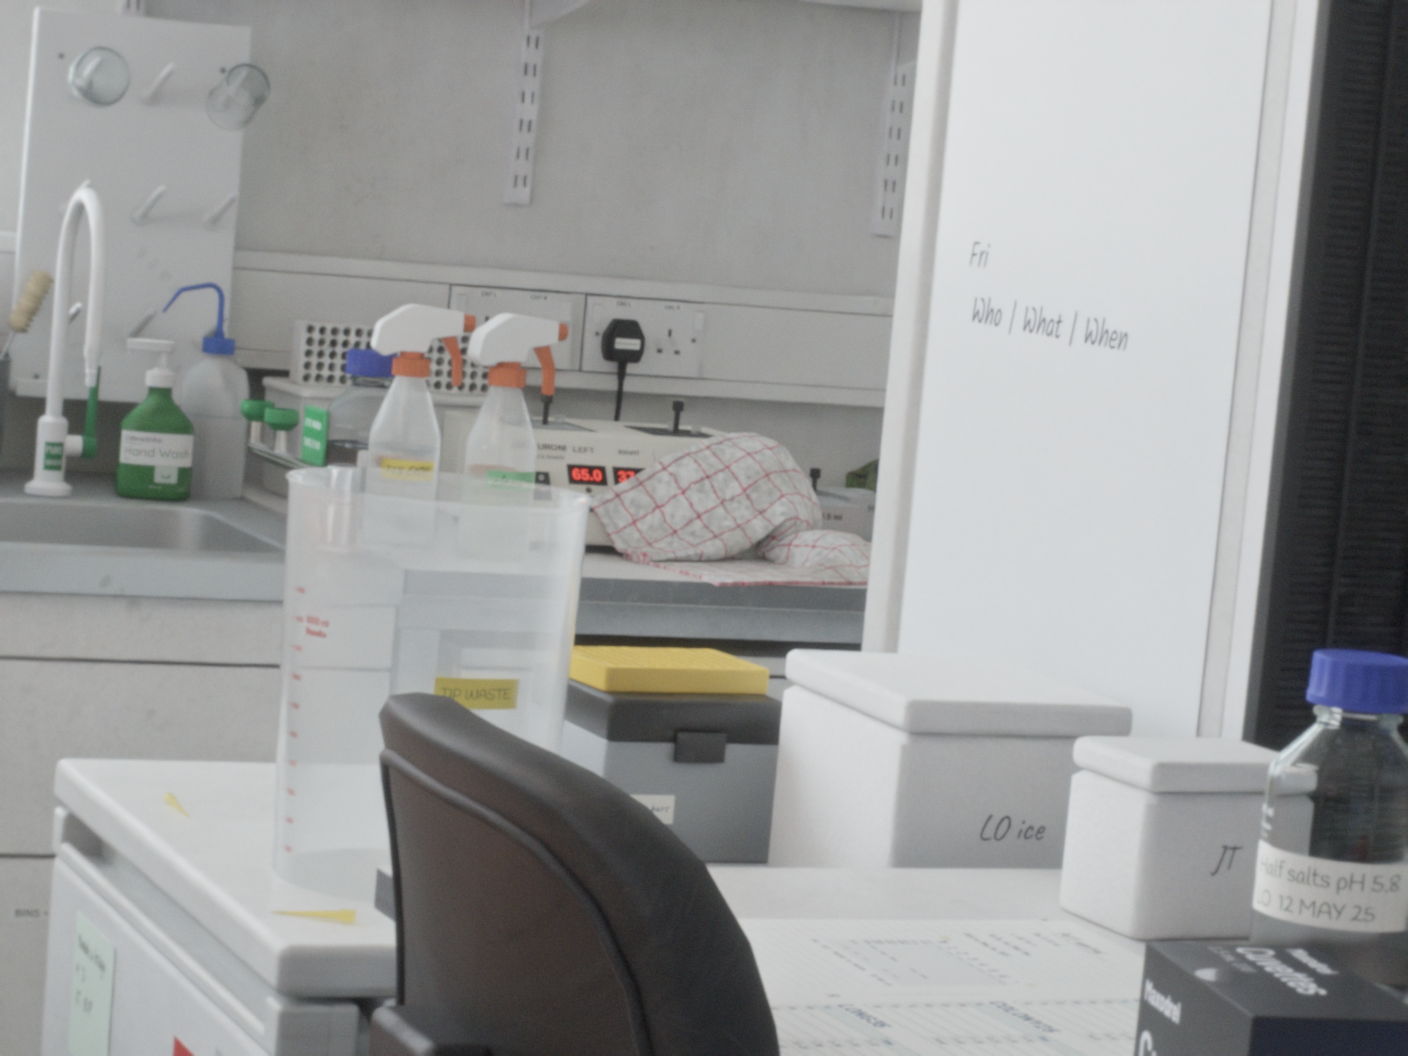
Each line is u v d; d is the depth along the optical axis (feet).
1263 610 7.290
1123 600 7.813
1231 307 7.456
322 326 12.773
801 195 14.057
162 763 8.499
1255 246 7.389
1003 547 8.329
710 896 4.703
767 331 13.862
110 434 12.991
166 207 12.733
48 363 12.636
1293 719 7.338
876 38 14.099
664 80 13.770
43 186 12.548
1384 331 7.307
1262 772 6.491
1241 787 6.477
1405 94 7.256
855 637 11.746
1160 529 7.682
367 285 13.206
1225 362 7.469
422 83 13.391
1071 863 6.612
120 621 10.707
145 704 10.770
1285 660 7.418
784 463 12.166
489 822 4.906
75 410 12.929
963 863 7.333
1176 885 6.438
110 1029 7.890
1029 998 5.535
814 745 7.668
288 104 13.198
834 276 14.157
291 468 11.565
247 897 7.111
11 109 12.796
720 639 12.045
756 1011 4.678
